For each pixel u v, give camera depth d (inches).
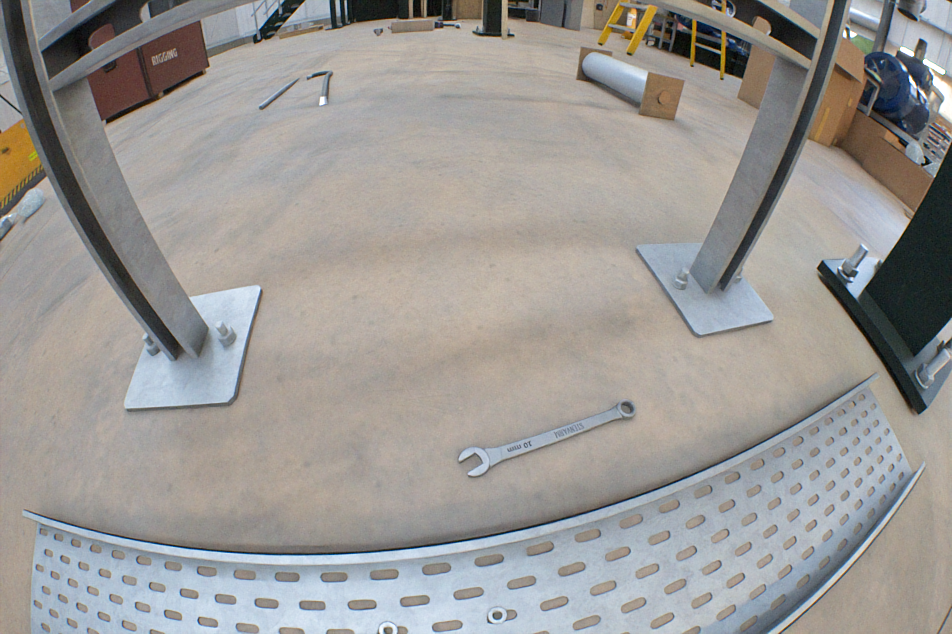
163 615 5.52
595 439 10.50
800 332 13.76
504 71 46.66
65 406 9.19
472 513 8.99
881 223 27.98
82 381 10.19
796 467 9.32
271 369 11.68
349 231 17.13
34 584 3.83
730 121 43.44
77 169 5.09
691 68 105.63
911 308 11.26
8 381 9.01
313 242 16.53
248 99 41.53
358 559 7.16
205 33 201.56
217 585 6.66
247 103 39.58
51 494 6.55
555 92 38.52
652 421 10.89
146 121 46.92
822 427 10.21
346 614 6.84
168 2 119.51
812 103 7.74
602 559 8.03
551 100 35.43
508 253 16.23
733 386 11.75
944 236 8.19
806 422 9.48
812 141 54.05
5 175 28.24
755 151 10.25
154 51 59.81
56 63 3.10
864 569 6.03
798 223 21.87
